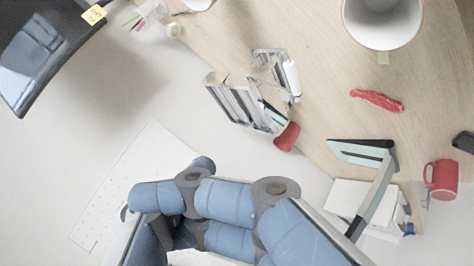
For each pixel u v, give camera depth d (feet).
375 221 1.739
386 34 0.578
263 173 2.428
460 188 2.095
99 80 1.712
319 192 2.854
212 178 0.213
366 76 1.039
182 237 0.219
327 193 2.943
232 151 2.281
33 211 1.195
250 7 1.170
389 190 1.835
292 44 1.244
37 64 0.838
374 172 1.826
